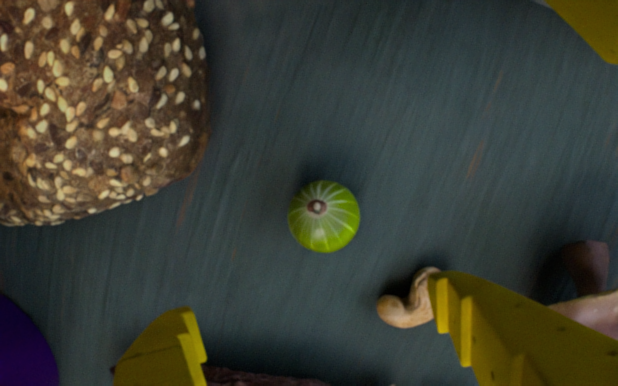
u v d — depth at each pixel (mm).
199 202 163
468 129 153
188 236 167
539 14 140
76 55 110
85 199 134
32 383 162
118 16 112
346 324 176
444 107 151
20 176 125
